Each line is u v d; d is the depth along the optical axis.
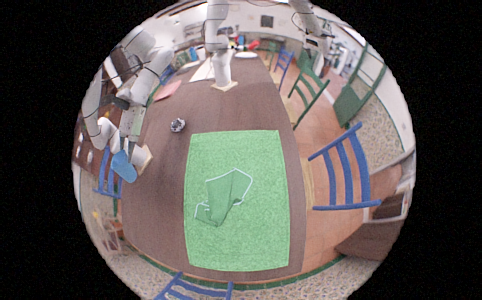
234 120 0.460
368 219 0.761
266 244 0.282
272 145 0.410
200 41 1.506
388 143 0.430
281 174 0.369
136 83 0.125
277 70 2.083
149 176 0.368
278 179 0.363
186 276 0.618
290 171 0.377
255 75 0.629
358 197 0.957
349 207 0.301
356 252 0.336
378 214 0.592
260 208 0.330
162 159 0.397
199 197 0.342
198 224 0.307
